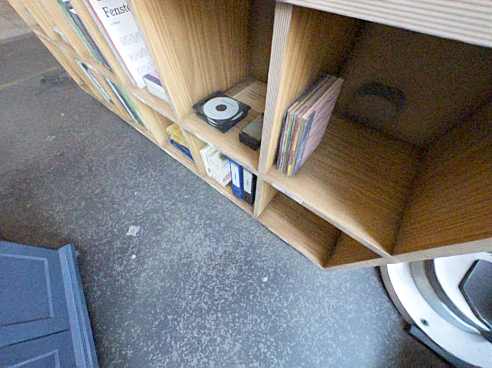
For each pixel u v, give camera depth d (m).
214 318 0.639
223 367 0.571
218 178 0.826
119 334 0.614
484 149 0.305
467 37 0.121
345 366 0.573
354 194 0.434
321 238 0.724
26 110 1.278
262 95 0.649
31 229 0.810
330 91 0.359
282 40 0.208
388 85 0.469
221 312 0.648
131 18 0.559
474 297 0.546
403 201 0.425
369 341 0.607
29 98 1.357
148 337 0.610
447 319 0.593
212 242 0.783
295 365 0.574
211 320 0.635
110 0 0.504
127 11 0.544
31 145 1.093
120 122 1.212
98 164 1.015
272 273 0.718
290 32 0.202
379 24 0.405
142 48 0.621
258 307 0.657
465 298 0.554
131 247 0.770
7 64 1.638
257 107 0.610
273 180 0.455
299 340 0.607
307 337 0.612
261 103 0.623
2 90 1.414
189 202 0.888
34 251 0.557
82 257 0.734
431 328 0.589
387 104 0.474
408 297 0.636
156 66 0.432
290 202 0.812
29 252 0.541
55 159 1.033
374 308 0.657
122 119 1.229
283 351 0.592
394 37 0.404
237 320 0.636
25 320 0.439
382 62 0.446
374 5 0.137
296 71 0.273
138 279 0.704
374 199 0.427
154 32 0.385
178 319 0.637
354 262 0.478
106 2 0.500
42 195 0.905
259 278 0.708
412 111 0.475
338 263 0.570
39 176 0.968
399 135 0.534
